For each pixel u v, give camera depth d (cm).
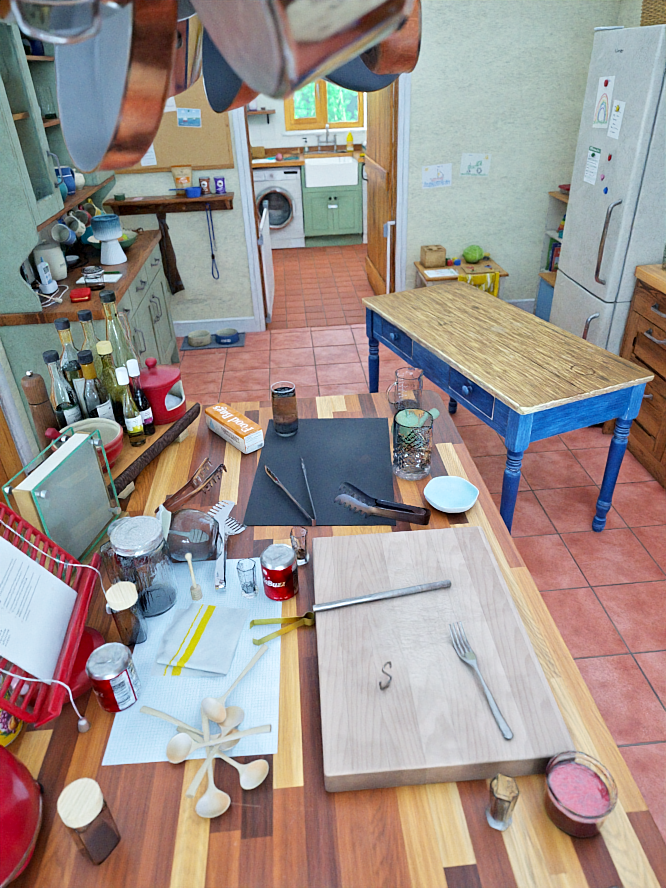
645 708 190.9
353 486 133.4
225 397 381.3
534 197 440.0
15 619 91.1
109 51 77.4
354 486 133.2
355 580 111.0
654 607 225.4
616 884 72.9
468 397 235.5
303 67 43.5
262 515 134.9
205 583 118.0
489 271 422.3
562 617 222.9
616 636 214.8
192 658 102.4
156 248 380.9
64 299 273.4
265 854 77.1
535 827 78.6
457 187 431.9
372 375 317.2
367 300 298.5
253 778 85.1
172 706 95.4
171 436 154.1
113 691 91.8
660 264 282.5
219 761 87.6
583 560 247.5
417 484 143.0
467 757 82.2
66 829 80.5
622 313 299.1
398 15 45.3
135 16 57.7
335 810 81.3
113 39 75.9
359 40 45.0
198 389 392.2
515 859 75.6
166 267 436.5
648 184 267.9
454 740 84.3
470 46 387.9
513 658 95.4
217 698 94.2
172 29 60.9
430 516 132.8
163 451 159.4
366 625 102.1
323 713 88.6
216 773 86.1
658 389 275.2
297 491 142.0
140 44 59.2
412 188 429.8
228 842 78.4
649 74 247.5
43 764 88.2
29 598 95.7
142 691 97.9
